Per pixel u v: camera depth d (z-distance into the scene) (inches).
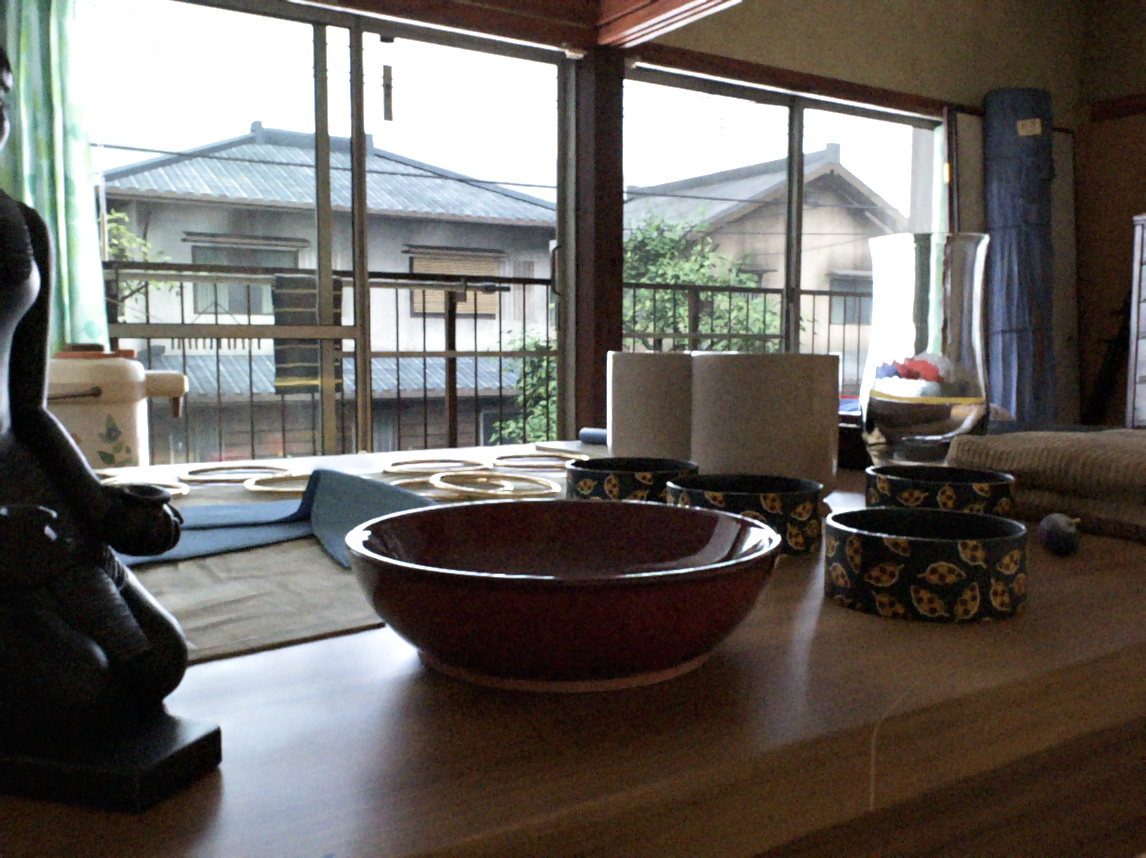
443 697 9.73
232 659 10.89
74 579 8.29
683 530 12.81
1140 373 166.60
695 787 7.96
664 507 13.14
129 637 8.28
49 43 99.01
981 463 20.30
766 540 11.01
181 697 9.72
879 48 160.71
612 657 9.46
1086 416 187.93
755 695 9.80
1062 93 187.30
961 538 14.41
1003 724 10.08
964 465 20.71
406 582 9.52
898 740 9.23
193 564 15.42
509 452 31.66
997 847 12.49
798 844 10.58
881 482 17.98
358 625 12.06
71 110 102.52
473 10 122.52
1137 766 14.14
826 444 21.16
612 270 136.17
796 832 8.60
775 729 8.94
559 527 13.39
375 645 11.40
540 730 8.90
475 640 9.42
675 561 12.61
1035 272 167.63
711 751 8.45
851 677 10.34
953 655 11.07
